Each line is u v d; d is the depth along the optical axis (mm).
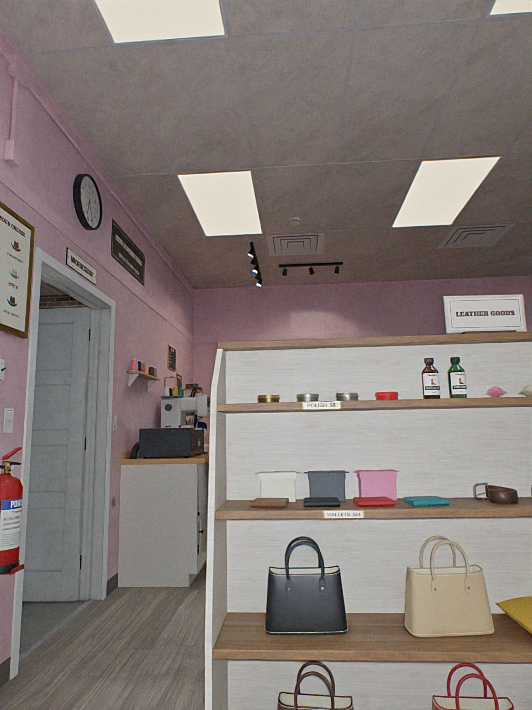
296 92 2816
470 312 1719
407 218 4526
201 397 4690
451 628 1381
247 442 1697
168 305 5270
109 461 3477
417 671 1543
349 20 2328
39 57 2517
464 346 1698
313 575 1445
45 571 3300
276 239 4941
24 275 2445
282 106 2934
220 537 1526
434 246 5242
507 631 1413
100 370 3548
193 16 2286
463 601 1399
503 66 2645
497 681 1522
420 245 5205
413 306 6353
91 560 3334
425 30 2396
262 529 1646
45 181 2712
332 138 3266
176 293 5641
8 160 2324
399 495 1633
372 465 1655
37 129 2642
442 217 4520
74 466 3402
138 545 3619
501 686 1519
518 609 1428
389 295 6400
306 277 6211
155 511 3650
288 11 2271
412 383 1690
